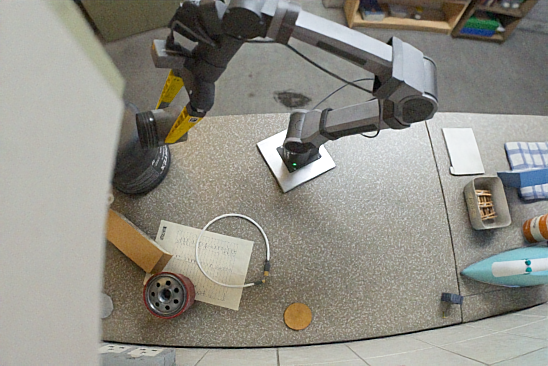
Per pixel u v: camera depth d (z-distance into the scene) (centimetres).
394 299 64.9
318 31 35.6
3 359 7.7
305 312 63.9
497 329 49.8
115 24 198.7
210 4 35.0
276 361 50.5
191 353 56.7
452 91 193.4
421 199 73.2
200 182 75.5
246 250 69.6
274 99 190.2
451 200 73.0
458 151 77.0
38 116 10.9
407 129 80.3
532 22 212.3
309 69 198.7
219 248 69.8
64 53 12.5
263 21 34.4
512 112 188.0
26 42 9.8
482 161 76.8
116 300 65.2
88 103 15.0
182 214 72.7
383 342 57.3
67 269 12.4
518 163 74.5
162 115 51.7
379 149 78.2
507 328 48.7
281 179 74.3
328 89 192.8
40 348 9.7
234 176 75.9
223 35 39.7
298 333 62.9
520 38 216.8
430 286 65.6
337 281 66.8
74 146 13.7
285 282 67.0
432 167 76.3
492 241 68.8
